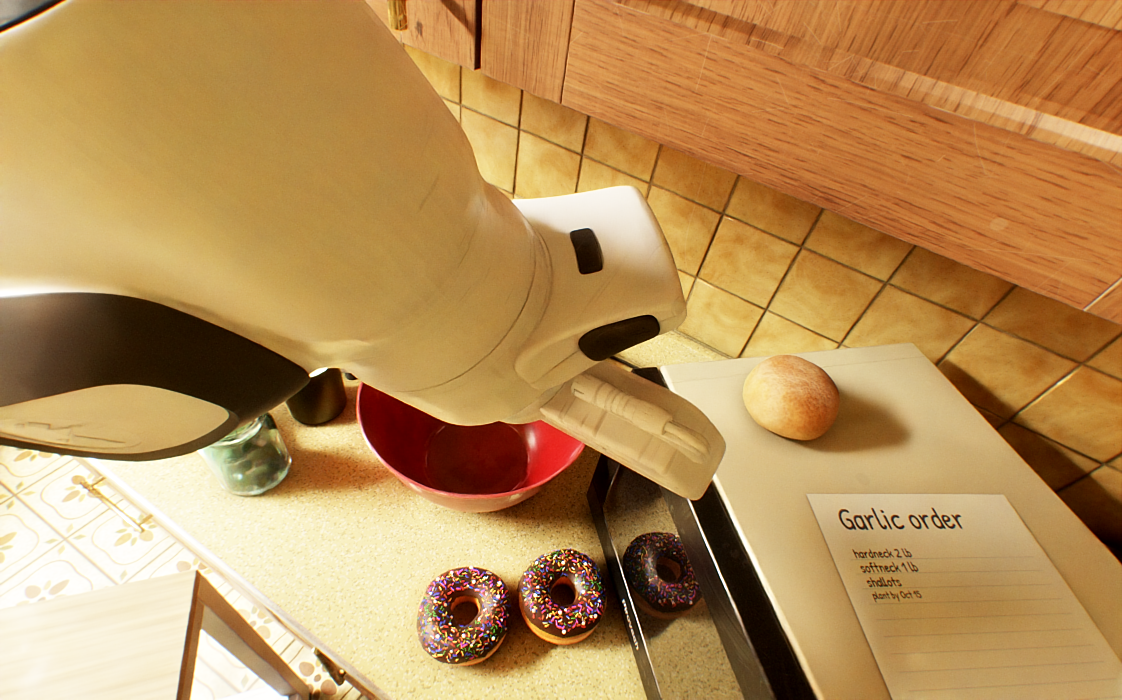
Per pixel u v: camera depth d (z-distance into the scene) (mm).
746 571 401
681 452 228
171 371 132
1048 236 274
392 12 345
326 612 587
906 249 618
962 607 404
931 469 495
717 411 505
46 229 104
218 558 608
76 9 78
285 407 760
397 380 176
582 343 194
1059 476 683
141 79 85
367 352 161
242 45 91
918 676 363
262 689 1157
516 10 347
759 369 499
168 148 92
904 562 422
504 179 862
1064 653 391
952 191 284
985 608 406
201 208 101
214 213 102
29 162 89
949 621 394
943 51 258
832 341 736
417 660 568
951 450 516
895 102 274
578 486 744
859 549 424
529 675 575
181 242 106
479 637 552
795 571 404
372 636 578
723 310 797
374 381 182
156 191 96
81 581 1365
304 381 165
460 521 683
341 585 609
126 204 97
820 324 729
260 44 93
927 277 624
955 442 524
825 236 657
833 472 476
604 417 233
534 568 612
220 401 146
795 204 652
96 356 123
